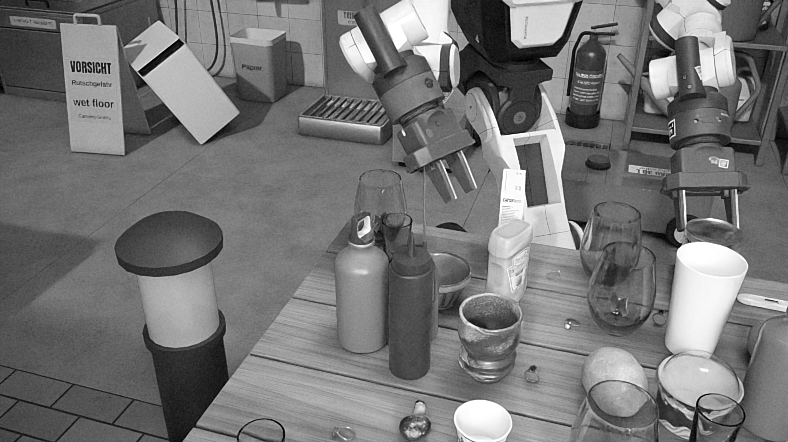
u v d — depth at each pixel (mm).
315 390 914
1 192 3052
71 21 3768
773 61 3407
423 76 1009
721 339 1007
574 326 1032
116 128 3350
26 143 3515
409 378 928
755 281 1134
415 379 933
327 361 963
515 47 1454
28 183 3129
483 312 939
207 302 1046
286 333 1015
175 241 975
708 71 1095
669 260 2596
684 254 958
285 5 4087
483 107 1568
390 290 882
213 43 4348
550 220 1540
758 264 2574
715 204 2977
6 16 3883
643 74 3364
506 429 805
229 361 2104
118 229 2780
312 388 917
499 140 1532
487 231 2775
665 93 1145
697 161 1078
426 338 908
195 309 1030
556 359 968
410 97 1001
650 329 1026
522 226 996
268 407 887
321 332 1018
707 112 1075
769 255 2628
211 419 869
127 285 2446
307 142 3536
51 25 3819
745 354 978
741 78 3380
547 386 922
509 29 1425
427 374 941
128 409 1931
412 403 894
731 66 1087
